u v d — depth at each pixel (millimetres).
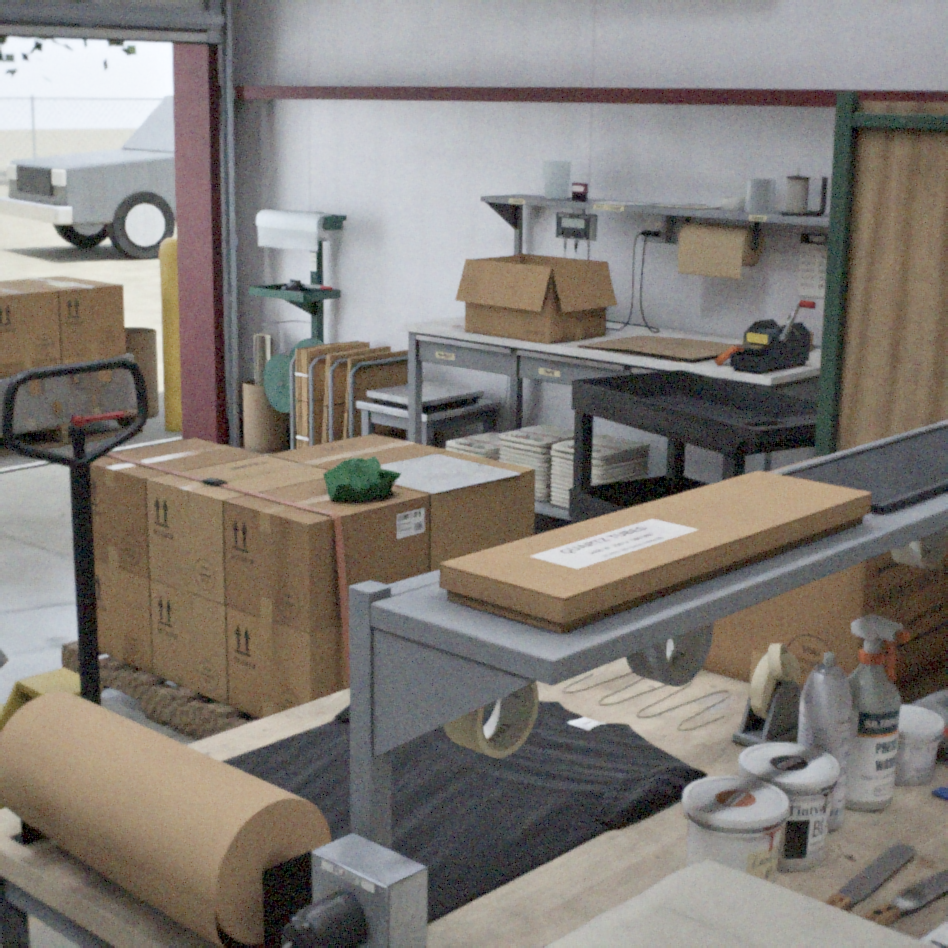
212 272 8276
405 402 7157
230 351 8393
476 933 1886
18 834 2112
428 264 7623
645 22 6548
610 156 6782
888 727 2107
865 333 3575
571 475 6451
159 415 9311
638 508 1725
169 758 1860
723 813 1840
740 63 6273
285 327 8415
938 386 3474
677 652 1903
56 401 8374
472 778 2309
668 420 4731
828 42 5996
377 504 4387
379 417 7301
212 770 1828
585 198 6645
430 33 7372
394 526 4420
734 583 1585
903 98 5614
